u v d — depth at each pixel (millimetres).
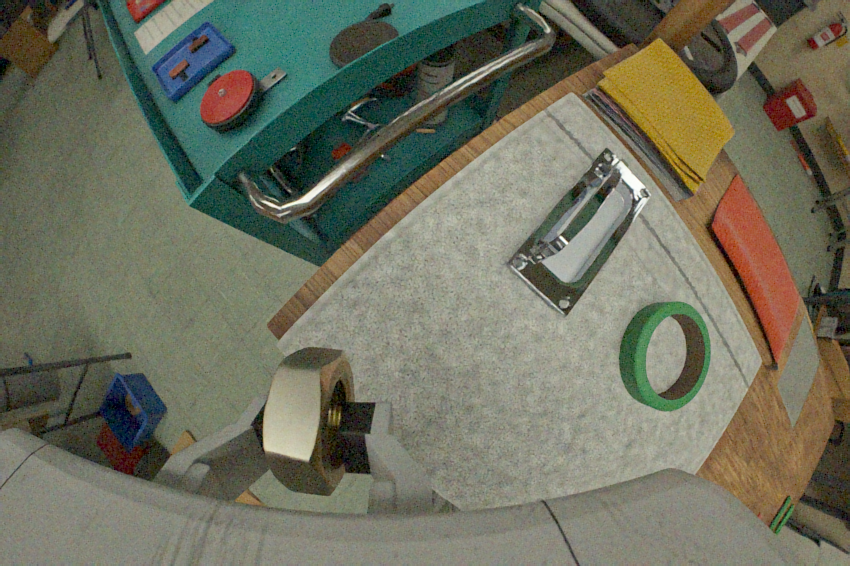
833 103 1198
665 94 238
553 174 233
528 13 262
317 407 61
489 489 213
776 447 306
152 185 797
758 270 289
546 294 212
